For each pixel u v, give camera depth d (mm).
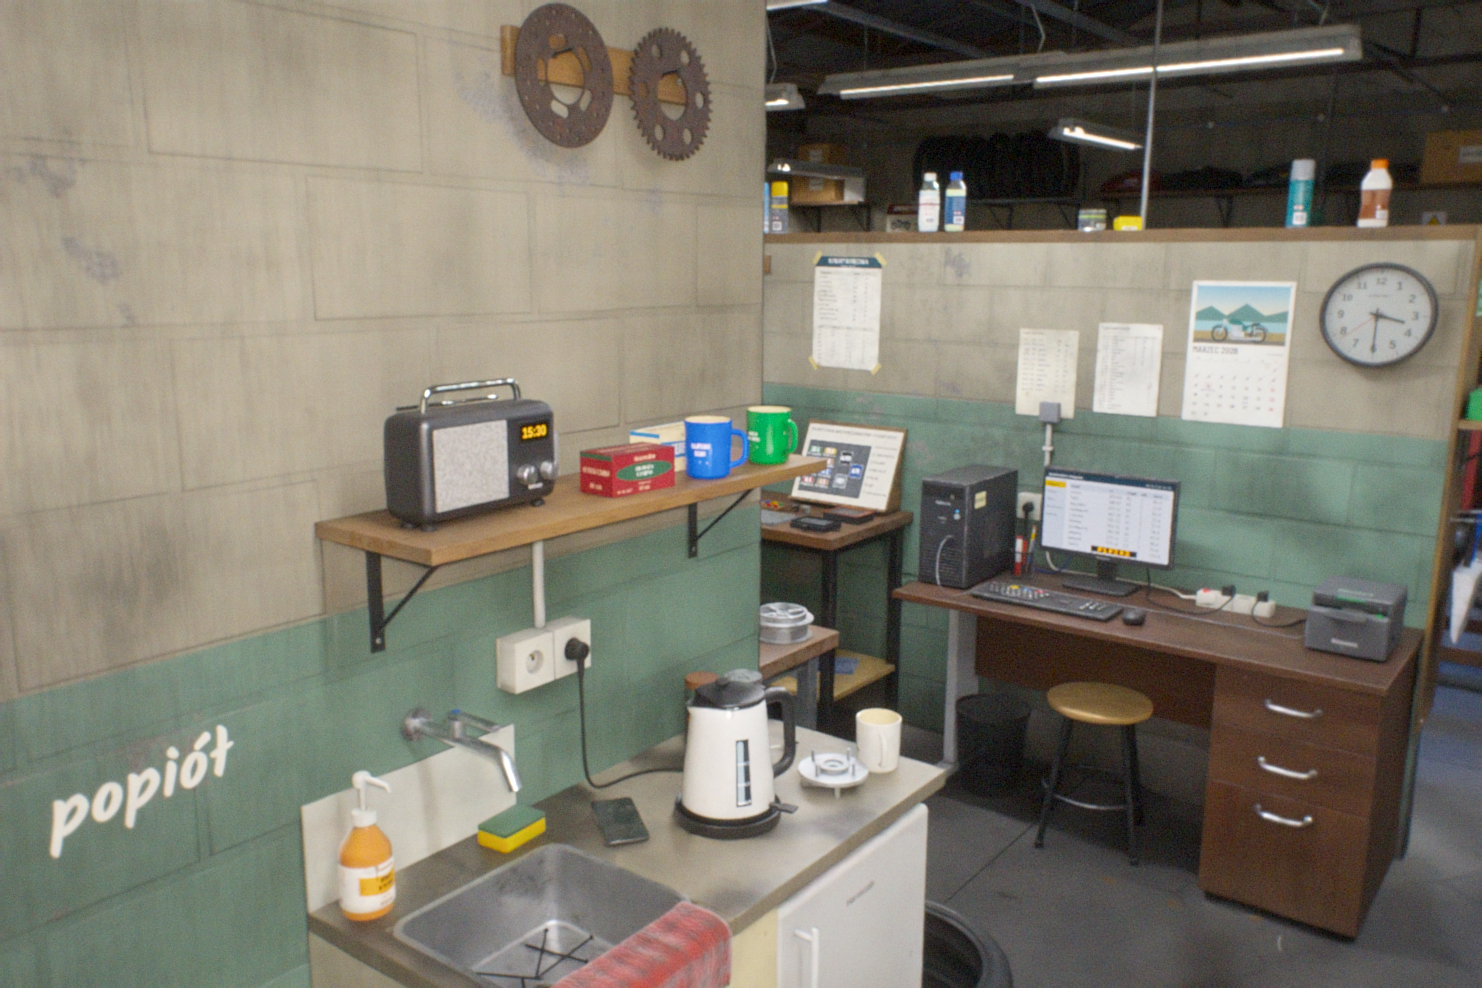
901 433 4488
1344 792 3182
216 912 1605
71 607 1404
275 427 1581
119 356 1412
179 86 1428
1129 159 9999
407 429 1552
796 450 4832
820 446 4675
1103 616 3582
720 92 2219
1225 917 3369
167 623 1498
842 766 2108
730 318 2326
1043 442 4189
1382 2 5945
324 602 1673
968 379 4324
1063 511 4005
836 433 4649
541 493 1742
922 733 4634
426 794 1852
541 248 1912
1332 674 3157
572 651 1998
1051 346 4112
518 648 1918
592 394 2045
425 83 1703
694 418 2022
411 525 1606
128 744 1481
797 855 1881
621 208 2047
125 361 1418
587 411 2041
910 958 2220
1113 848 3750
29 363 1337
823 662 4252
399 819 1816
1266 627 3554
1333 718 3169
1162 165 9847
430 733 1787
